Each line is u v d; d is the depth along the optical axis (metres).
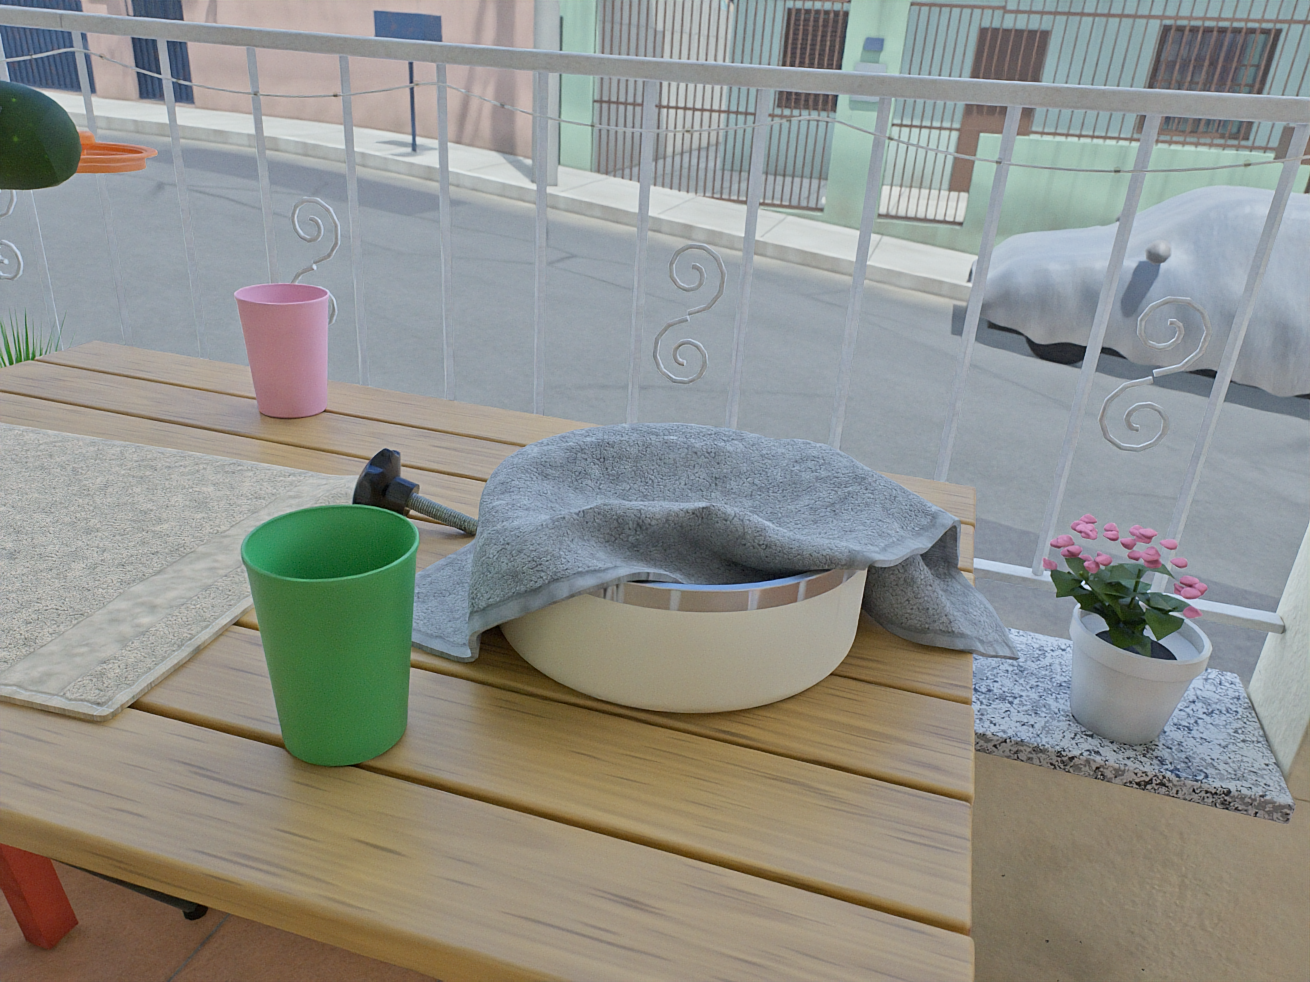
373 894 0.396
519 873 0.410
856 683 0.551
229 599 0.584
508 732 0.493
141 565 0.615
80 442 0.785
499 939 0.380
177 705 0.498
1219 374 0.931
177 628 0.553
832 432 1.061
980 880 1.071
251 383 0.951
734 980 0.370
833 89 0.920
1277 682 0.987
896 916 0.403
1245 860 0.973
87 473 0.732
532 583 0.484
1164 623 0.878
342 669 0.436
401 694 0.469
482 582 0.506
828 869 0.423
